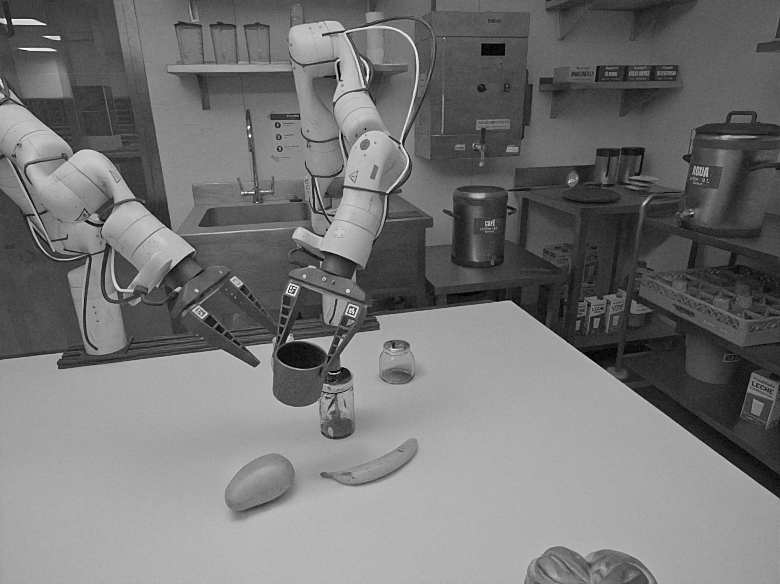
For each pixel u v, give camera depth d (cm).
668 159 265.9
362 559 67.7
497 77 230.0
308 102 98.5
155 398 106.3
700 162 175.1
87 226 110.5
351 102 82.6
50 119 1164.1
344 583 64.3
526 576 63.5
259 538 71.3
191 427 96.4
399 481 81.6
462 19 218.3
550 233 293.5
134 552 69.4
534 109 266.7
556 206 237.0
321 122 102.3
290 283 77.5
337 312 131.7
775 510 74.4
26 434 95.3
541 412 99.0
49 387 111.4
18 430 96.6
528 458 86.2
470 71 226.4
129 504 77.9
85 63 672.6
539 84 261.9
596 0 231.6
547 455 86.9
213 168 241.0
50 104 1165.0
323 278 75.3
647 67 245.1
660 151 270.8
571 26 246.8
